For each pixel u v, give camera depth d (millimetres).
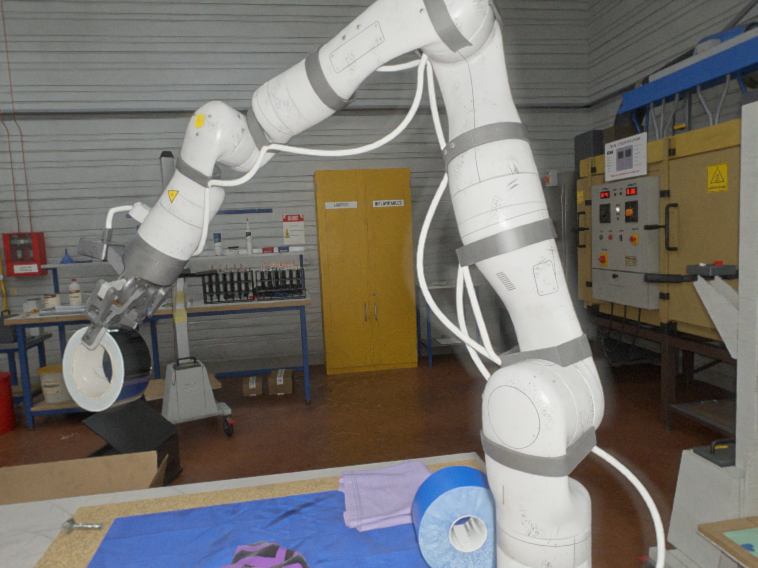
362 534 848
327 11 5351
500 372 518
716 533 1611
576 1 5744
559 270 535
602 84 5585
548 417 480
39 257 5018
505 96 576
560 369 513
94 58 5062
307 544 827
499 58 587
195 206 691
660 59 4705
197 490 1068
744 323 1703
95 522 928
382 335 5249
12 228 5082
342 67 590
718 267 1818
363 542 826
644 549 2209
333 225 5081
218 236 4726
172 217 689
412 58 5522
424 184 5657
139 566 791
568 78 5799
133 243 704
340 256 5117
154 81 5161
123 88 5124
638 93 3730
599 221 3731
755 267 1650
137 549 836
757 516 1691
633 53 5062
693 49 3778
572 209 4216
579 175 4200
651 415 3721
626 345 5014
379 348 5256
